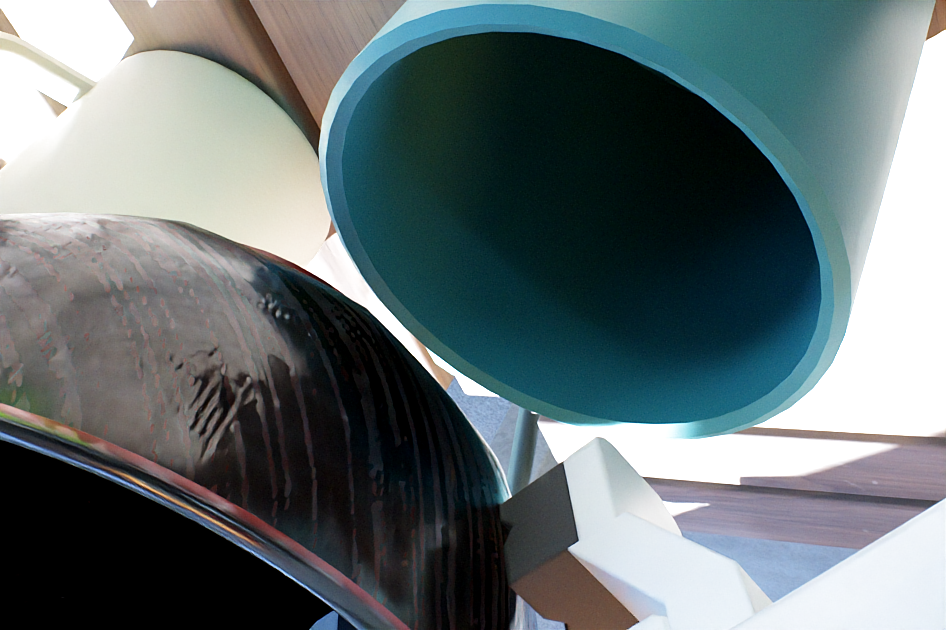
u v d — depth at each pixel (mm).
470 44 214
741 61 145
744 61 146
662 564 113
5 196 281
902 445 709
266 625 201
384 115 190
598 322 214
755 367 188
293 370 124
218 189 298
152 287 124
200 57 317
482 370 204
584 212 229
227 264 135
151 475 105
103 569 202
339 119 173
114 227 136
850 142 156
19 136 386
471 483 137
